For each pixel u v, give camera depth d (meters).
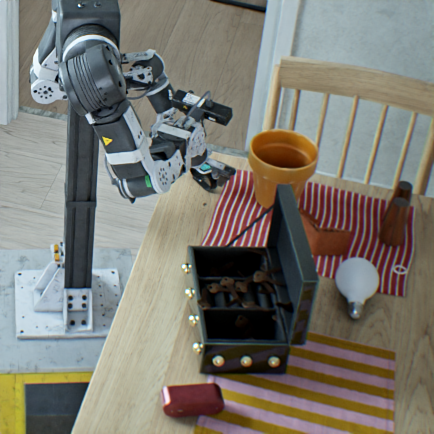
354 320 1.978
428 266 2.098
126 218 3.347
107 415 1.794
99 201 3.412
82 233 2.225
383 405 1.817
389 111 3.243
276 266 1.968
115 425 1.777
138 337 1.937
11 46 3.593
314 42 3.197
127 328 1.954
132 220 3.339
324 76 2.470
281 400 1.822
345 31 3.145
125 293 2.027
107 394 1.830
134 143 1.876
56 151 3.623
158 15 4.378
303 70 2.474
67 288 2.315
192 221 2.198
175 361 1.892
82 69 1.819
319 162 3.424
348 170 3.405
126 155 1.880
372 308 2.003
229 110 2.112
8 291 2.415
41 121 3.763
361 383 1.855
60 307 2.347
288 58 2.473
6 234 3.279
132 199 1.953
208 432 1.766
